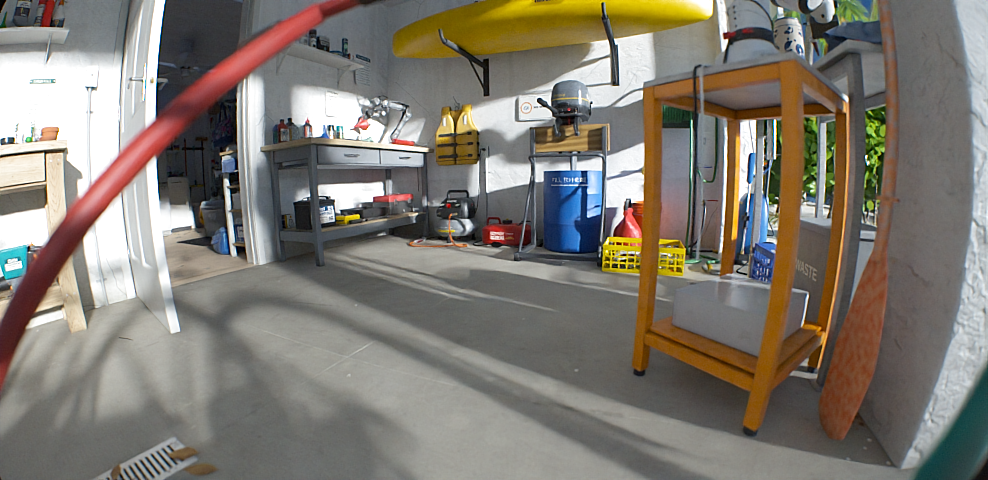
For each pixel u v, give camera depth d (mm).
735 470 568
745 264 2021
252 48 361
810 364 852
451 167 3508
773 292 609
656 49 2649
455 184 3523
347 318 1425
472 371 1023
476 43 2649
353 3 425
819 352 828
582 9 2174
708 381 895
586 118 2583
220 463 573
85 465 427
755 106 926
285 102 2504
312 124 2782
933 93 400
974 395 90
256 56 365
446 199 3261
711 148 2637
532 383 953
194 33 3123
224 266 2351
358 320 1406
